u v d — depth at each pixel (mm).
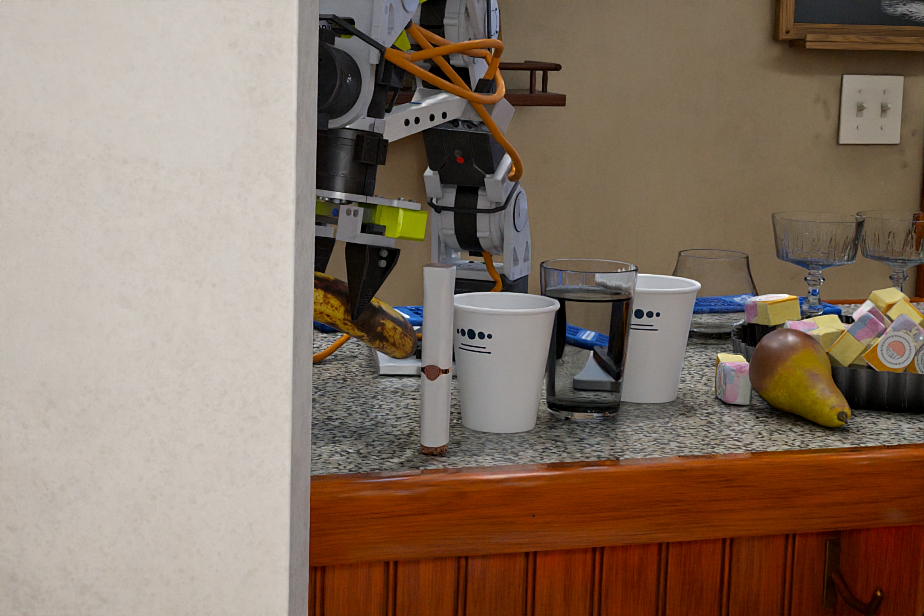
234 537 754
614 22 3060
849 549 1664
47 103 739
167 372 748
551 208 3077
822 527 1445
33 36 736
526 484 1360
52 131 740
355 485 1321
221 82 727
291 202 730
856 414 1615
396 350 1534
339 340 1785
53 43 735
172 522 757
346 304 1484
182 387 748
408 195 2995
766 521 1429
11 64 739
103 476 759
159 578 761
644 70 3090
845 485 1446
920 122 3271
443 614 1571
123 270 744
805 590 1679
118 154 737
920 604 1565
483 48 1656
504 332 1480
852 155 3239
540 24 3020
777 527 1433
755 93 3161
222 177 732
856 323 1663
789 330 1602
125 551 762
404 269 3013
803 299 2173
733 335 1774
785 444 1497
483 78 1591
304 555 778
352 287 1470
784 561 1672
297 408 752
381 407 1584
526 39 3017
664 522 1401
